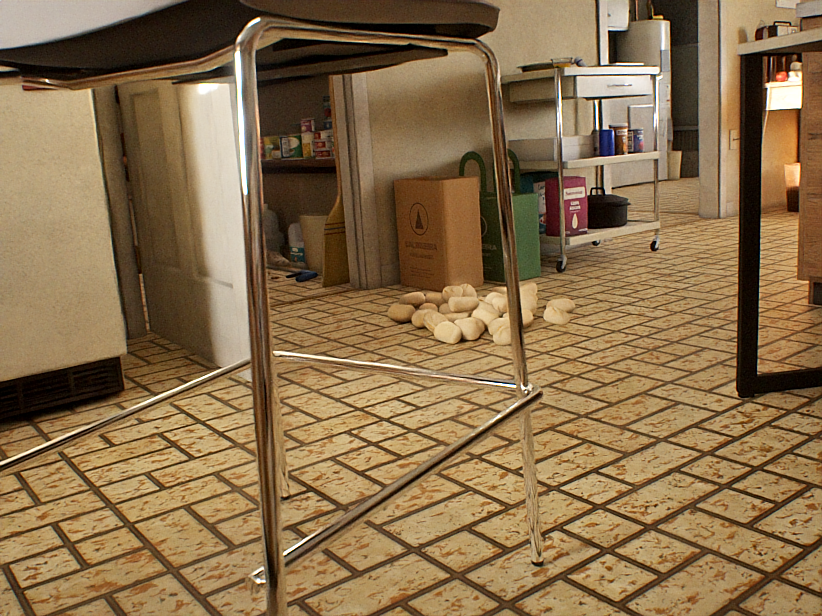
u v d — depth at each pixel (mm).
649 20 7622
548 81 3390
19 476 1628
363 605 1102
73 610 1131
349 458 1612
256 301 680
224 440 1756
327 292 3342
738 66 4693
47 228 1874
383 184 3312
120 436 1822
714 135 4673
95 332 1973
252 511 1408
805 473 1395
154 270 2637
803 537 1187
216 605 1124
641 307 2699
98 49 787
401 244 3325
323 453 1646
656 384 1920
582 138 3505
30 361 1890
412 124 3358
